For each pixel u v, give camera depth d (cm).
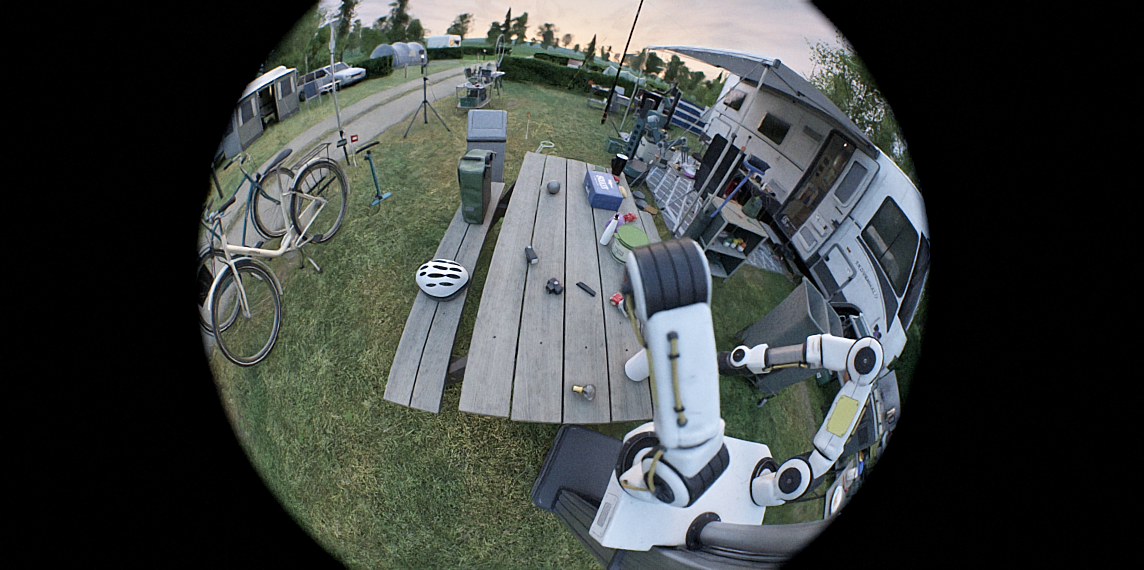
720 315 198.4
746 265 268.7
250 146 237.3
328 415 82.2
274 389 70.5
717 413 20.8
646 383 70.7
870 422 68.8
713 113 483.9
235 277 53.5
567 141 379.1
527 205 115.0
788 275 278.2
